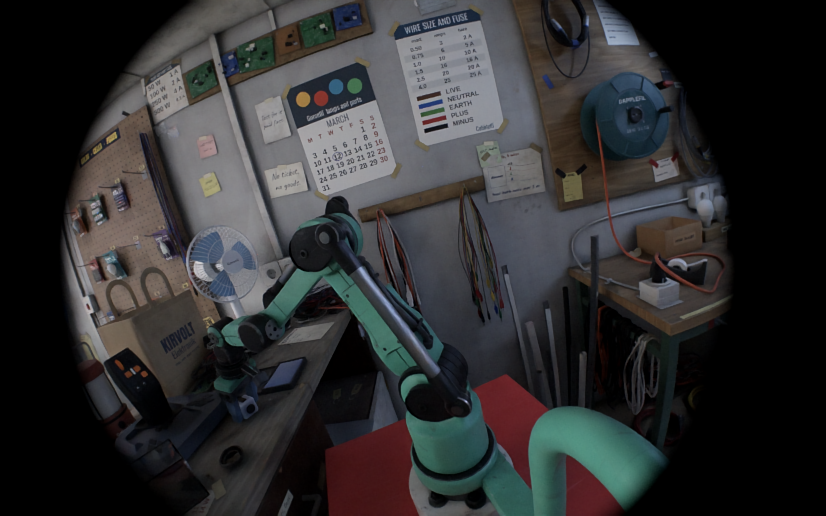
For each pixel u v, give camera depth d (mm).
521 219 1055
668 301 658
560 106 933
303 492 478
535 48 891
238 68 961
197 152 1058
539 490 191
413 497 354
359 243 334
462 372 324
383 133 1008
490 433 359
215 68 967
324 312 988
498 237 1076
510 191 1029
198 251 861
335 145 1026
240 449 432
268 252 1141
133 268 1176
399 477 437
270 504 390
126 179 1077
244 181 1077
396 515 376
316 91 983
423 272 1125
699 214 928
